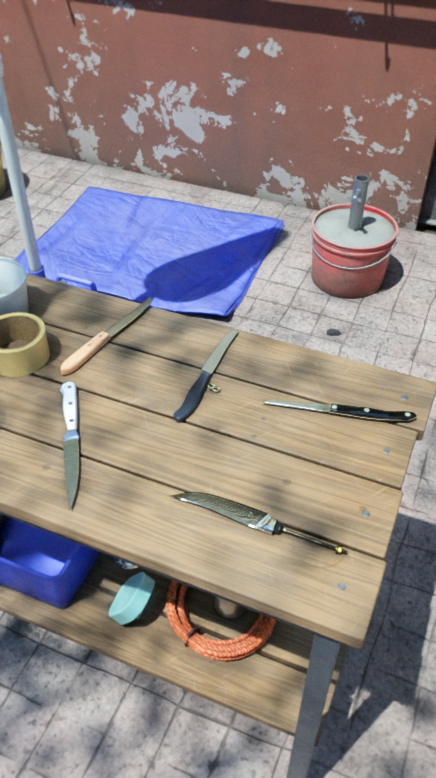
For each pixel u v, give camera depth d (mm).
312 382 1048
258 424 987
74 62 2679
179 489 913
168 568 829
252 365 1075
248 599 802
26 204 1755
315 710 952
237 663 1226
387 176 2481
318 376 1057
